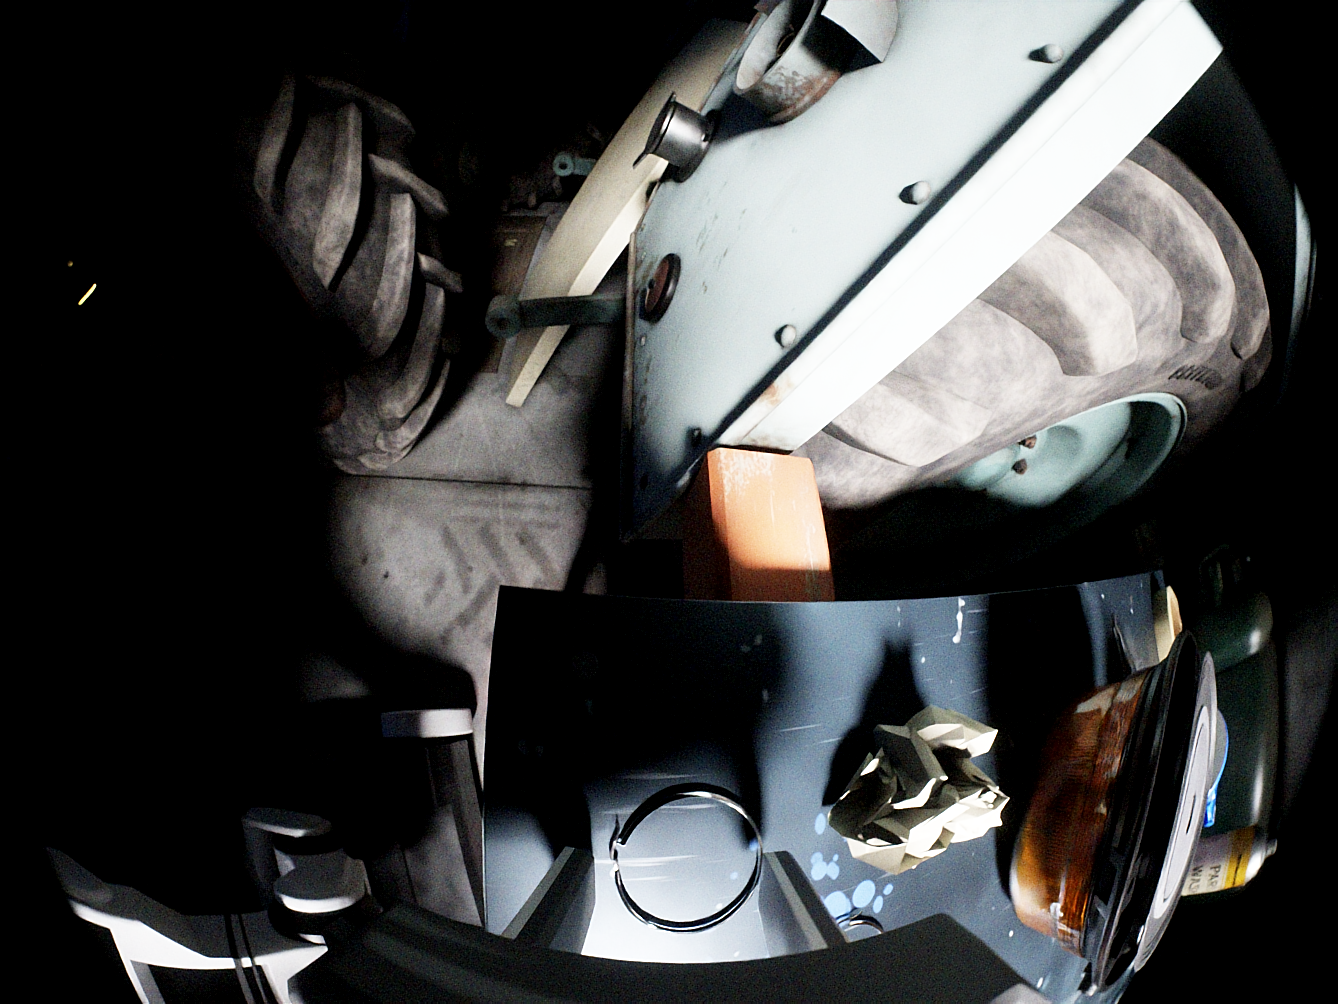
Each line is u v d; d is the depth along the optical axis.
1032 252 0.131
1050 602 0.171
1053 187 0.070
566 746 0.110
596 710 0.117
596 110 1.153
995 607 0.161
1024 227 0.089
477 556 0.932
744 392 0.208
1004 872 0.097
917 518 0.686
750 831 0.106
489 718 0.109
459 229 1.513
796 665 0.134
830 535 0.378
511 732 0.109
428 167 0.762
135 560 0.571
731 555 0.174
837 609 0.146
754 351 0.204
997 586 0.777
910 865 0.078
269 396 0.717
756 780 0.114
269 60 0.152
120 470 0.639
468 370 1.168
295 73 0.179
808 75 0.154
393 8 0.669
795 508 0.190
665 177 0.446
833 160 0.155
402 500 0.950
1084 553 0.601
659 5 1.717
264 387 0.709
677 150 0.331
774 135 0.210
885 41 0.107
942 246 0.103
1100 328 0.117
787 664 0.133
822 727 0.125
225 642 0.641
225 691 0.587
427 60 0.530
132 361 0.837
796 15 0.158
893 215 0.121
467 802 0.586
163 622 0.561
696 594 0.204
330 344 0.513
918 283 0.123
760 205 0.217
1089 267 0.109
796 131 0.186
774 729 0.123
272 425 0.755
